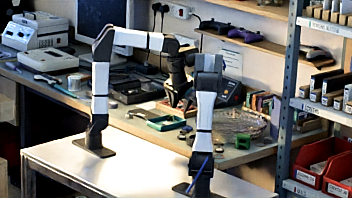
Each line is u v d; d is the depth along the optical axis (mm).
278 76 3720
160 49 3167
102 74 3167
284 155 3246
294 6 3085
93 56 3133
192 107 3635
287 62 3154
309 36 3557
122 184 2972
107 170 3083
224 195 2922
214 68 2874
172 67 3206
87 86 3959
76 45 4654
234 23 3865
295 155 3724
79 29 4446
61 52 4240
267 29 3722
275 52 3545
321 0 3391
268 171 3862
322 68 3534
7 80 4182
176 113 3614
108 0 4243
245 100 3847
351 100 3052
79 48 4597
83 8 4392
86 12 4381
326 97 3091
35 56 4150
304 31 3572
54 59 4114
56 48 4576
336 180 3225
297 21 3089
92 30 4373
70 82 3875
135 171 3086
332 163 3179
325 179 3158
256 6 3405
